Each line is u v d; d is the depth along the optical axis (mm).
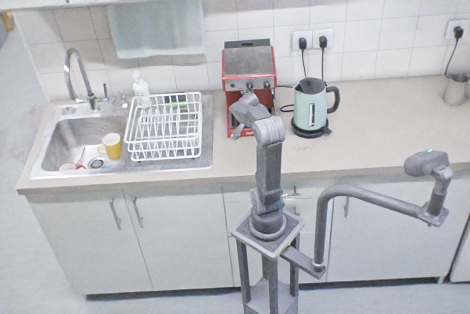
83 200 2098
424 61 2286
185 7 2021
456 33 2145
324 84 1999
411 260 2402
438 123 2098
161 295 2651
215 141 2121
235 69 1969
